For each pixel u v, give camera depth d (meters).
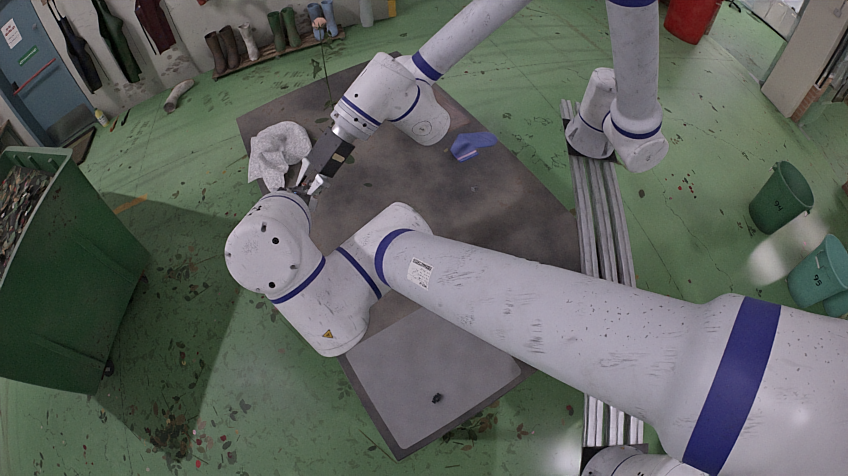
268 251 0.396
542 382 1.425
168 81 2.590
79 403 1.243
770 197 1.626
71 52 1.677
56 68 1.811
